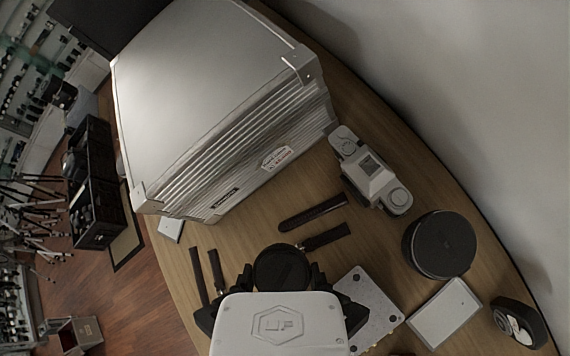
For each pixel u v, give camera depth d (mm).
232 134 268
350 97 402
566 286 145
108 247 1664
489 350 226
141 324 1373
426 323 271
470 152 243
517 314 172
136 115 320
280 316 165
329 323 156
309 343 137
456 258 198
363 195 296
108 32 483
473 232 198
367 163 276
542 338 136
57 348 1739
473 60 154
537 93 110
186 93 289
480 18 118
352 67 410
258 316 164
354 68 406
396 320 260
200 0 359
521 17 86
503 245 266
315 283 227
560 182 123
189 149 260
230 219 420
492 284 254
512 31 100
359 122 386
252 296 188
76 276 1780
